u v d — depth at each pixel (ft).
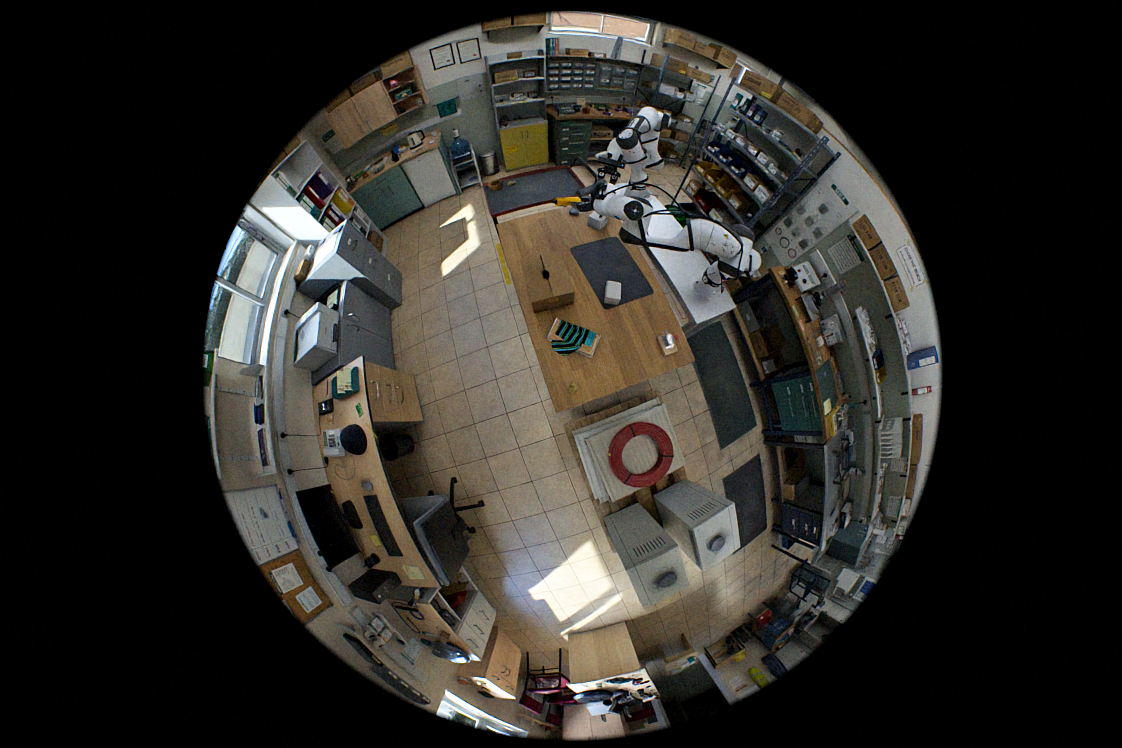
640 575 2.709
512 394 5.935
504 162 6.911
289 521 1.297
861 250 1.766
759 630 3.568
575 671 2.724
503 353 6.102
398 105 2.253
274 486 1.337
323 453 3.021
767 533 5.416
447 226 6.819
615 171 2.479
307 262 2.727
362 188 4.097
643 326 3.539
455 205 7.037
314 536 1.562
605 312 3.546
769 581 4.919
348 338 3.769
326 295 3.565
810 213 2.727
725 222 5.394
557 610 4.809
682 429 5.981
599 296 3.576
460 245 6.663
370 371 3.789
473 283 6.420
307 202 1.871
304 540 1.458
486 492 5.463
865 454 2.574
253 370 1.318
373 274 4.619
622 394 6.067
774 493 5.707
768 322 5.939
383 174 4.174
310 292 3.188
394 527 2.941
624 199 1.800
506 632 4.443
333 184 2.729
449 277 6.437
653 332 3.532
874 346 2.066
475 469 5.554
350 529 2.763
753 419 6.113
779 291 3.941
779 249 4.435
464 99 3.371
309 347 2.715
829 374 3.538
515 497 5.487
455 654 2.061
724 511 3.116
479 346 6.103
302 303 3.046
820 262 3.205
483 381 5.952
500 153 6.946
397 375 4.854
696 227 1.828
